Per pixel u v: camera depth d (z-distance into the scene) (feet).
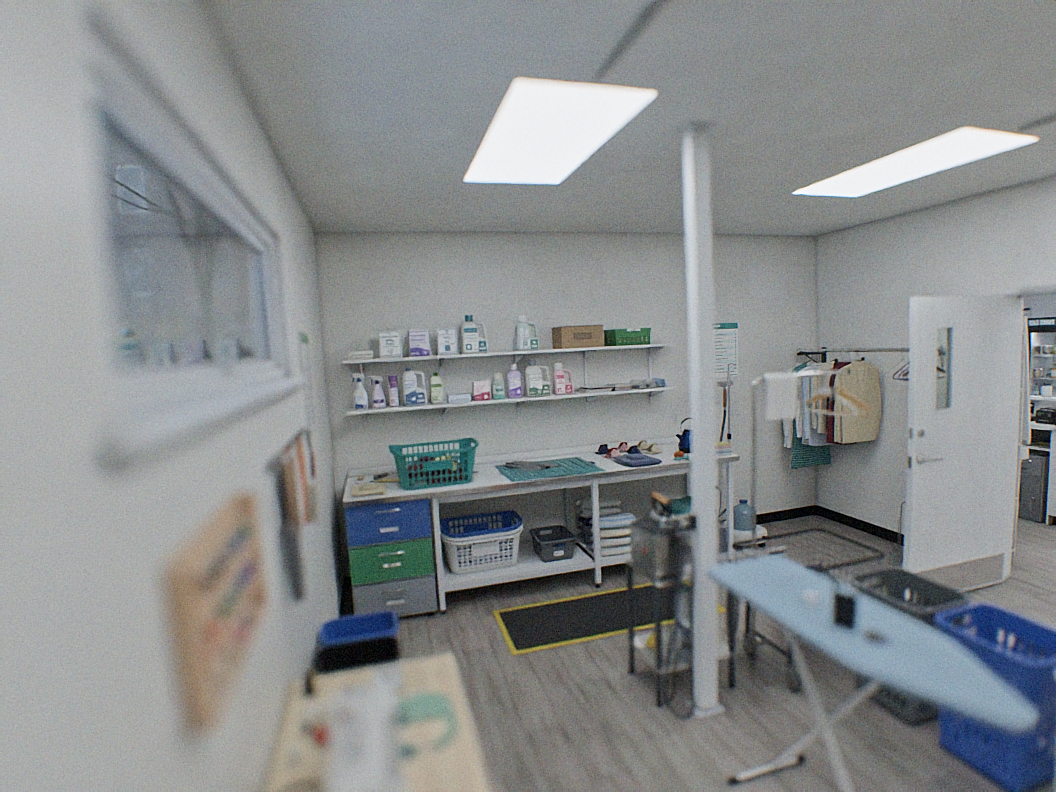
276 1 4.529
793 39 5.543
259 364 6.886
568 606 12.632
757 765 7.506
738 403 16.919
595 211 12.800
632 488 16.196
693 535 8.598
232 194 5.746
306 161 8.456
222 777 3.519
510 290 14.736
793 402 9.344
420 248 14.027
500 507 15.174
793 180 10.826
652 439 16.167
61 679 1.919
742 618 11.645
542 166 9.360
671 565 8.478
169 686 2.865
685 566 9.001
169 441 3.105
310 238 12.336
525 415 15.140
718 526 9.128
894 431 15.003
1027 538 14.736
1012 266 11.699
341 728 3.827
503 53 5.640
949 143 8.783
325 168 8.836
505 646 11.090
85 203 2.378
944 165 9.999
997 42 5.577
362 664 8.025
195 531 3.520
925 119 7.759
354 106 6.667
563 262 15.059
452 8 4.814
